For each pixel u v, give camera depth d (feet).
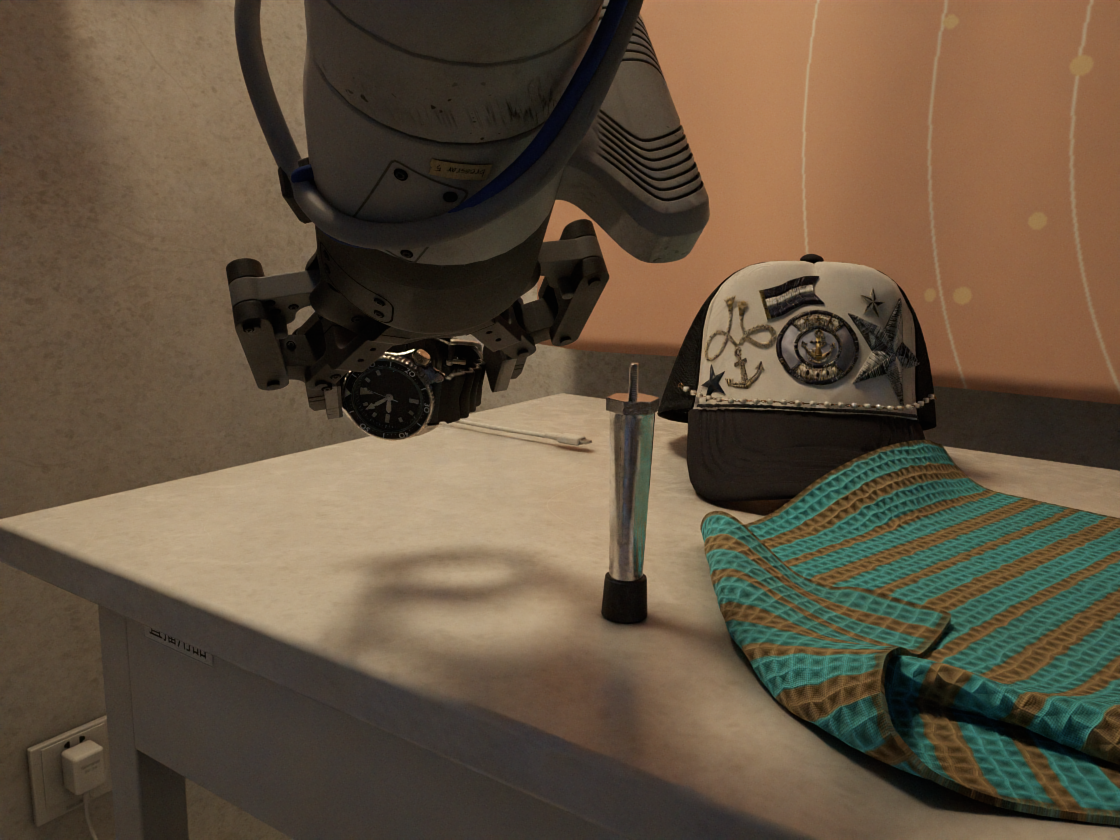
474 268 0.874
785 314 1.974
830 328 1.948
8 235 2.754
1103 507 1.879
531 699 1.045
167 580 1.369
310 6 0.670
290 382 3.704
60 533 1.565
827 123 2.675
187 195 3.223
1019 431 2.753
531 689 1.068
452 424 2.534
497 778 1.016
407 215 0.787
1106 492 1.995
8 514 2.859
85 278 2.963
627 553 1.242
